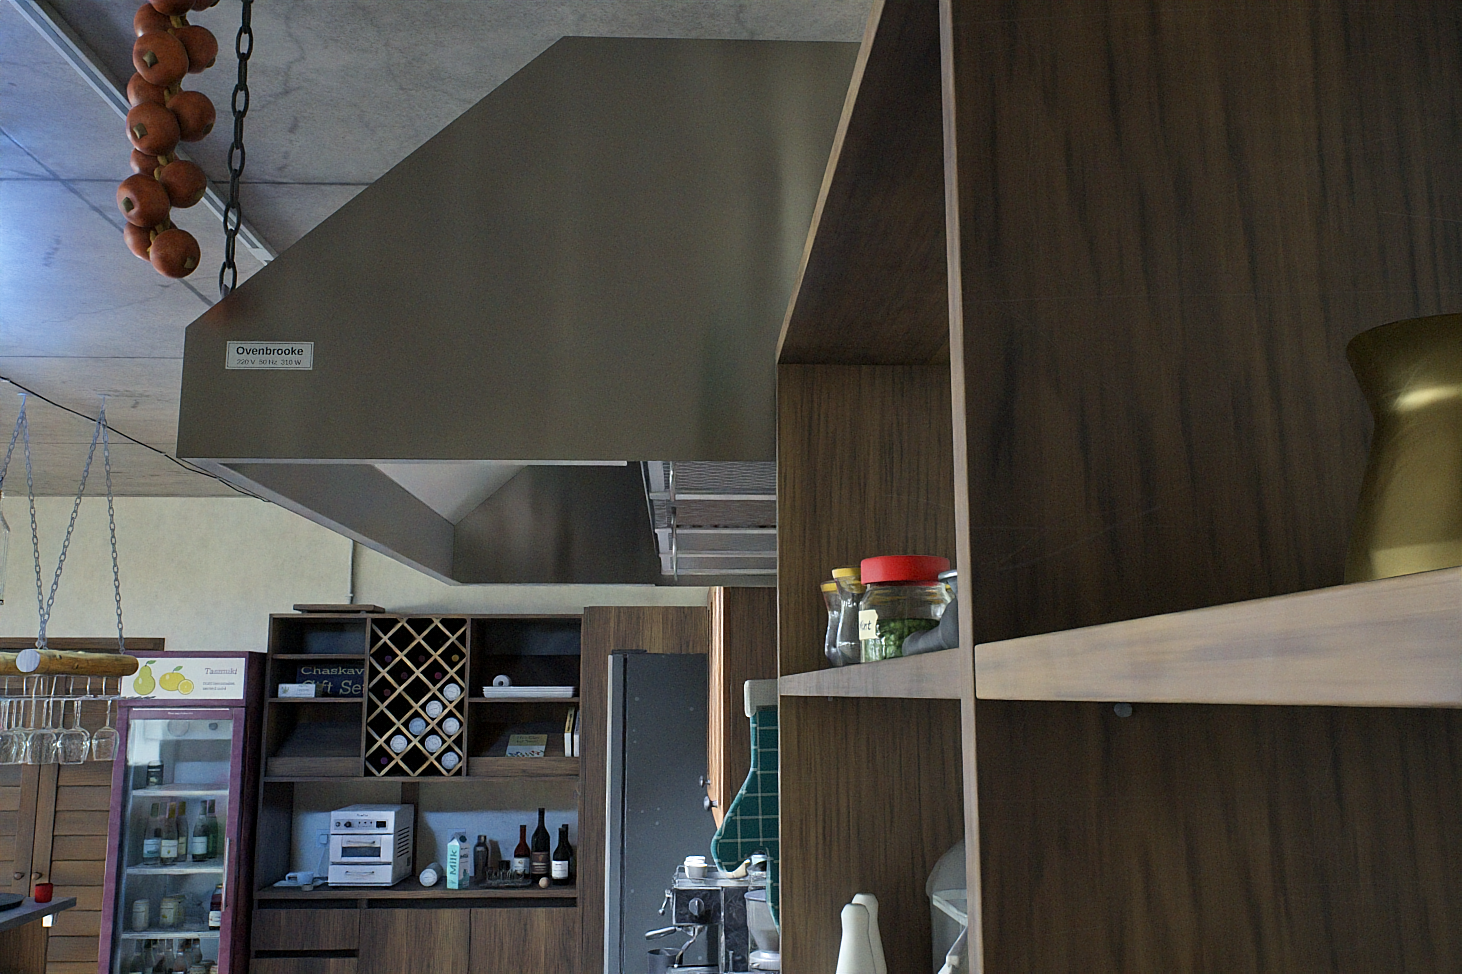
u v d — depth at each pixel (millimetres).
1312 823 409
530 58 1860
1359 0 459
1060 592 418
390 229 1330
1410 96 453
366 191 1336
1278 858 407
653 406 1311
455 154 1347
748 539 2248
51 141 2135
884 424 1258
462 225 1334
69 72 1898
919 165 788
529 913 5332
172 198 1233
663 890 4278
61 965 5664
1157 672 254
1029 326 433
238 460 1297
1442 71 456
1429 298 441
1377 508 340
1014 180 442
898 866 1188
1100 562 420
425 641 5563
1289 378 434
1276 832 408
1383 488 340
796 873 1183
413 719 5504
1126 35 453
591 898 4865
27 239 2596
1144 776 409
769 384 1320
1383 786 412
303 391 1298
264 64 1876
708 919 3801
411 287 1321
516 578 2825
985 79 448
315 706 5806
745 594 2853
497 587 6011
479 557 2829
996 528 421
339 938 5283
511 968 5292
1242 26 455
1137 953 400
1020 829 405
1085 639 300
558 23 1763
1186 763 410
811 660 1216
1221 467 427
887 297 1051
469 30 1781
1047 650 331
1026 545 420
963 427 427
